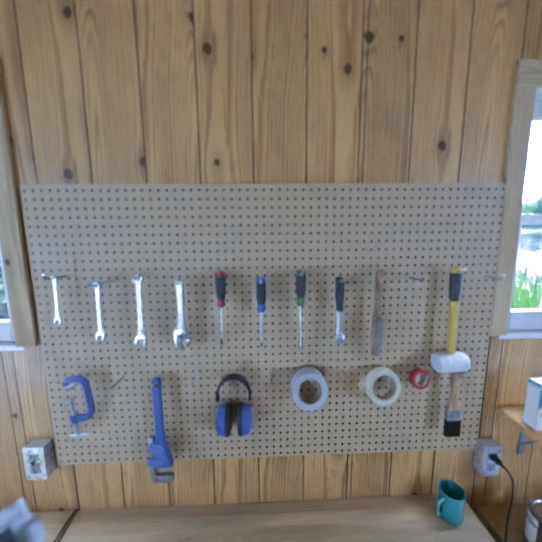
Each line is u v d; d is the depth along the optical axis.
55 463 0.929
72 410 0.829
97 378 0.863
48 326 0.833
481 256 0.854
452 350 0.835
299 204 0.809
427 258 0.848
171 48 0.759
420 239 0.838
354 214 0.819
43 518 0.930
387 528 0.890
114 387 0.870
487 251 0.852
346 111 0.801
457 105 0.810
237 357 0.871
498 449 0.940
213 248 0.818
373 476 0.985
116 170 0.800
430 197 0.821
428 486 1.000
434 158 0.830
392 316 0.871
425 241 0.840
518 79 0.792
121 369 0.862
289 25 0.762
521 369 0.945
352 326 0.871
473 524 0.899
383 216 0.824
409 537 0.863
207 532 0.882
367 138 0.814
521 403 0.964
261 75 0.778
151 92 0.774
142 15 0.745
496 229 0.843
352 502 0.975
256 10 0.754
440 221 0.832
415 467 0.986
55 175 0.796
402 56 0.785
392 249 0.839
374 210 0.820
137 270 0.819
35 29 0.740
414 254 0.844
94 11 0.739
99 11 0.740
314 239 0.826
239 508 0.957
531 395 0.849
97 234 0.799
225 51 0.766
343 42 0.774
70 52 0.751
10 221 0.795
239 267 0.829
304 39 0.769
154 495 0.961
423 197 0.820
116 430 0.891
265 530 0.887
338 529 0.888
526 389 0.957
